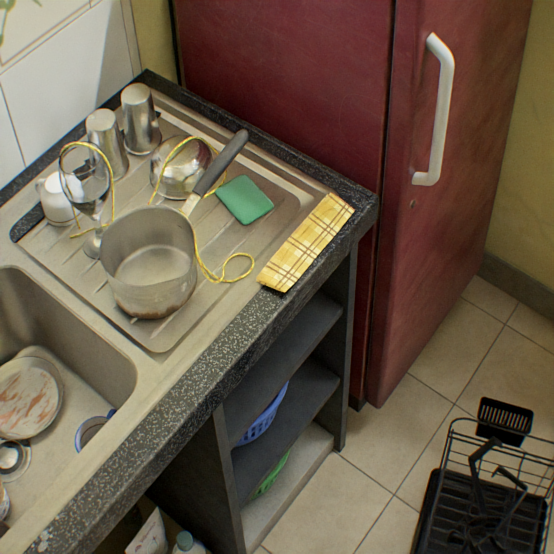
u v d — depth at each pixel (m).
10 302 1.357
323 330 1.542
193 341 1.199
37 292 1.307
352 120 1.385
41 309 1.340
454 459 1.967
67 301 1.254
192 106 1.531
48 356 1.428
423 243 1.633
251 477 1.624
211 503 1.583
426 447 1.992
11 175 1.425
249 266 1.285
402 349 1.858
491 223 2.162
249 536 1.807
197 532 1.814
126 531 1.885
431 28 1.193
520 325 2.202
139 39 1.556
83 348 1.300
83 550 1.033
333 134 1.441
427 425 2.029
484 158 1.752
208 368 1.172
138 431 1.113
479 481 1.847
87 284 1.281
